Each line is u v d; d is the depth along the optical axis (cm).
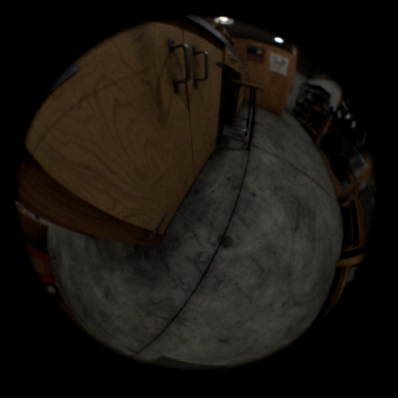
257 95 160.3
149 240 39.8
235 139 96.9
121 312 25.4
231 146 90.9
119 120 10.6
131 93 9.1
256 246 50.5
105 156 11.5
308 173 75.7
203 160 59.6
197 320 29.0
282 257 44.1
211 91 29.2
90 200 11.1
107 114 8.2
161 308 33.4
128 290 37.4
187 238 55.5
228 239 54.1
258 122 125.7
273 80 96.0
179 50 6.9
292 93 175.8
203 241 54.4
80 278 30.5
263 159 82.8
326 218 48.3
